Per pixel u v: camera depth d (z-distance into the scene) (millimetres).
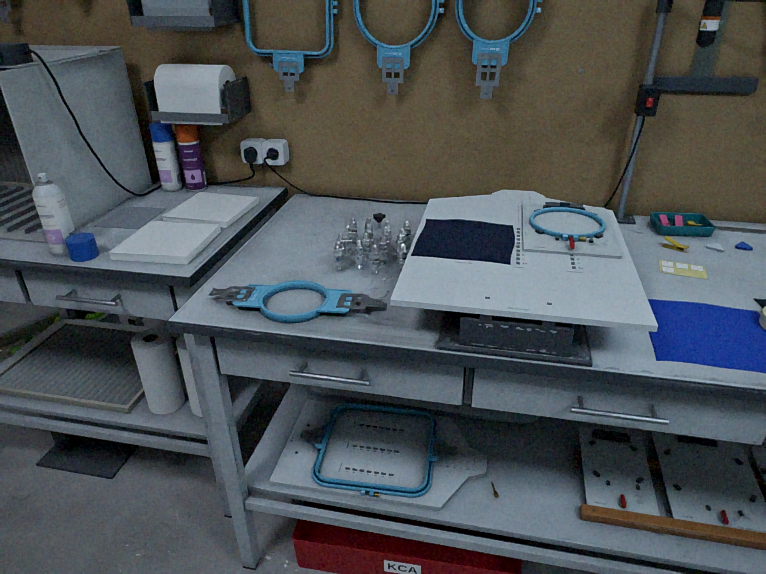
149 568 1603
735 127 1455
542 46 1460
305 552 1552
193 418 1710
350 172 1743
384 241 1336
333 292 1212
